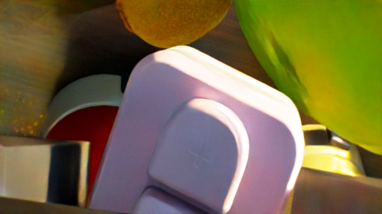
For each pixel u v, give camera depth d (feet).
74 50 1.376
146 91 0.423
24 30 1.342
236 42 1.393
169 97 0.422
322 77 0.823
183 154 0.402
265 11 0.841
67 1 1.315
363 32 0.751
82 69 1.403
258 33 0.898
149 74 0.422
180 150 0.402
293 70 0.866
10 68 1.389
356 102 0.811
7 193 0.337
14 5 1.310
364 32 0.751
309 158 1.464
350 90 0.805
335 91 0.823
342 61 0.785
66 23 1.341
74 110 1.364
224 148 0.399
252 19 0.894
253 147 0.419
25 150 0.359
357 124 0.850
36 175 0.381
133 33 1.365
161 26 1.181
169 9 1.165
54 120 1.382
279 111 0.423
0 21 1.327
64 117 1.362
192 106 0.400
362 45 0.759
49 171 0.405
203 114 0.399
